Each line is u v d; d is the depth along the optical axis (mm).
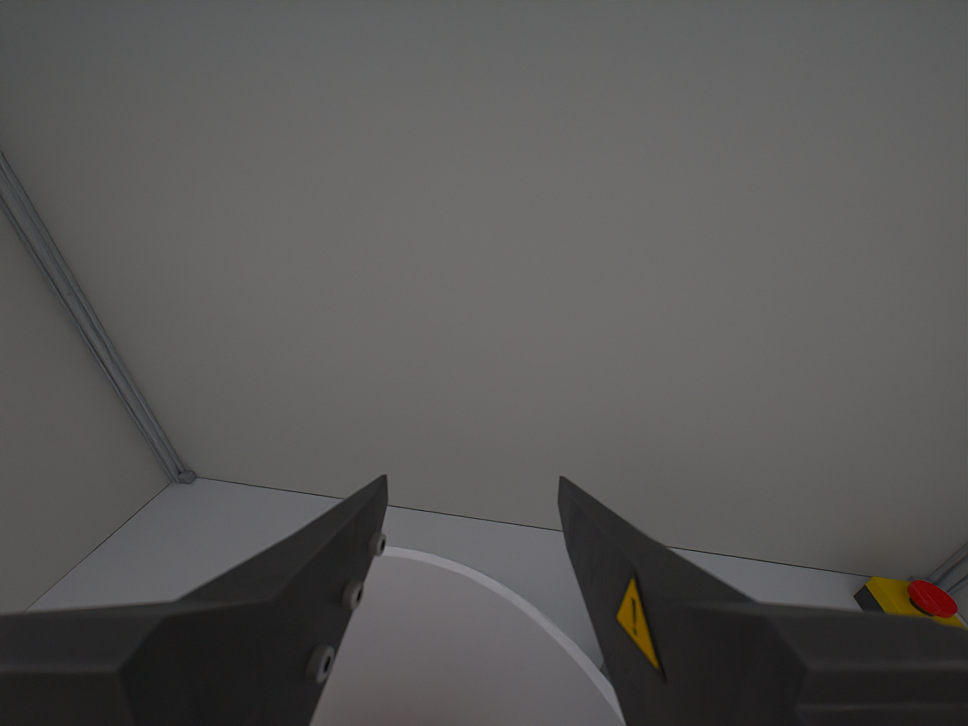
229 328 504
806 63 282
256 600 62
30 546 497
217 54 342
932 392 395
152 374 576
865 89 285
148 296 499
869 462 451
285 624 66
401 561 207
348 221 402
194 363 549
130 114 382
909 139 295
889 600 473
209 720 51
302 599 71
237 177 397
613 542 82
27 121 403
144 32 342
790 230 340
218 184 404
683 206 344
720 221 346
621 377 446
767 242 348
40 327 487
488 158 350
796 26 273
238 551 573
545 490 567
